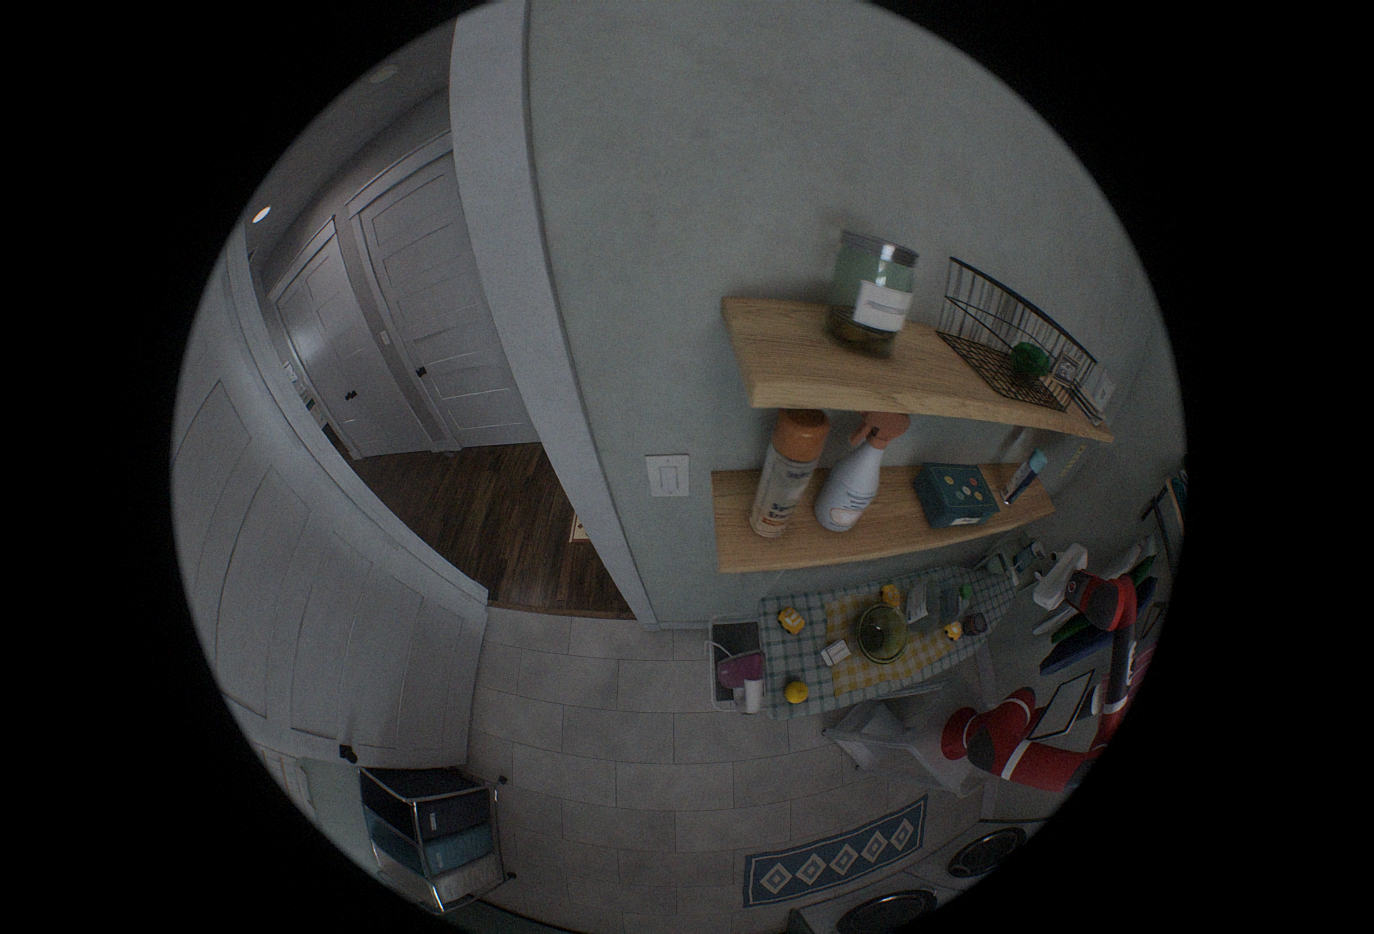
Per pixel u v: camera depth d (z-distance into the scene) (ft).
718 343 1.302
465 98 0.297
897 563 3.525
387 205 2.786
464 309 5.308
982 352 0.993
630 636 5.255
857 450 1.343
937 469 1.637
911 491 1.781
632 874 1.992
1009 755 0.563
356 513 2.598
